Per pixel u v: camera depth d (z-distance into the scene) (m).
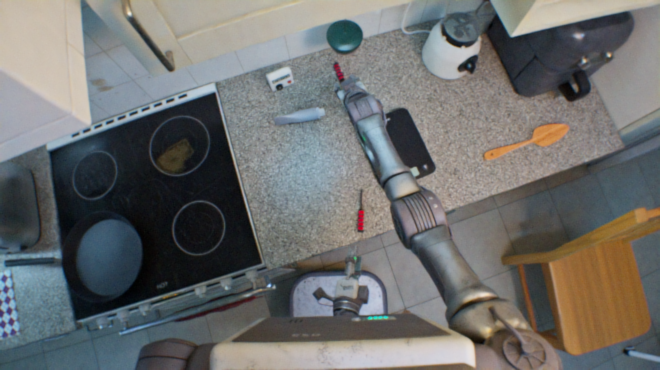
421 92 1.136
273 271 1.296
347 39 0.963
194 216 1.060
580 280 1.432
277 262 1.030
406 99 1.131
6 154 0.325
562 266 1.444
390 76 1.148
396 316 0.586
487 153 1.084
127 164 1.096
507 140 1.100
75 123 0.325
